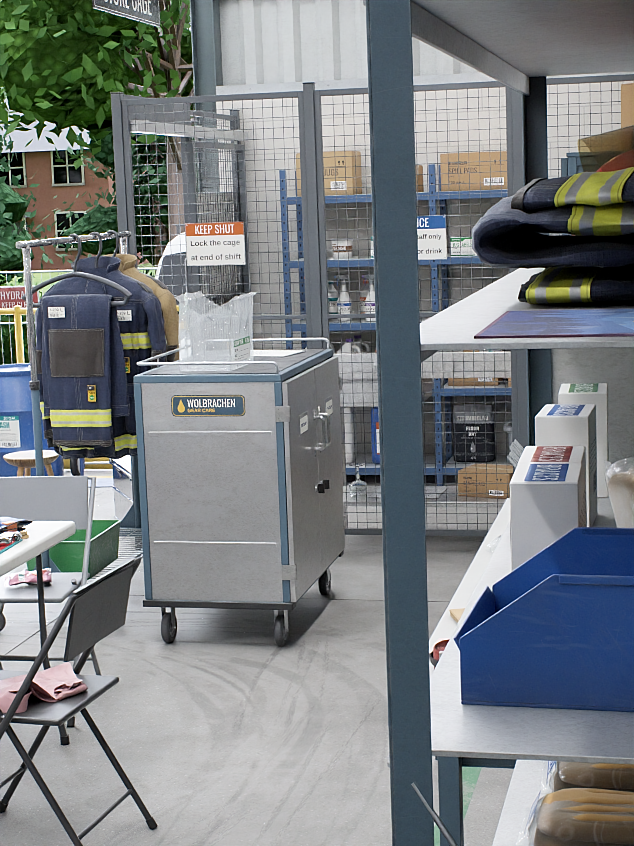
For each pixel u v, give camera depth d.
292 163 9.983
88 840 4.518
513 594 1.717
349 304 9.706
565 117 9.582
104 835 4.550
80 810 4.742
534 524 1.766
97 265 7.219
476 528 8.434
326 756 5.119
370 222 9.931
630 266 1.898
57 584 5.671
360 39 9.921
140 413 6.283
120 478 8.819
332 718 5.485
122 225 7.980
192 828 4.577
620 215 1.652
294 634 6.543
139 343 7.193
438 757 2.945
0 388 10.015
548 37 1.923
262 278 10.133
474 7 1.569
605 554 1.685
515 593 1.716
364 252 9.966
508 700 1.520
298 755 5.138
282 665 6.120
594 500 2.333
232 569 6.300
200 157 10.180
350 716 5.499
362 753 5.134
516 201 1.697
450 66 9.822
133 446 7.252
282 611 6.908
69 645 4.161
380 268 1.355
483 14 1.636
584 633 1.492
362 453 10.159
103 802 4.798
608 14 1.682
